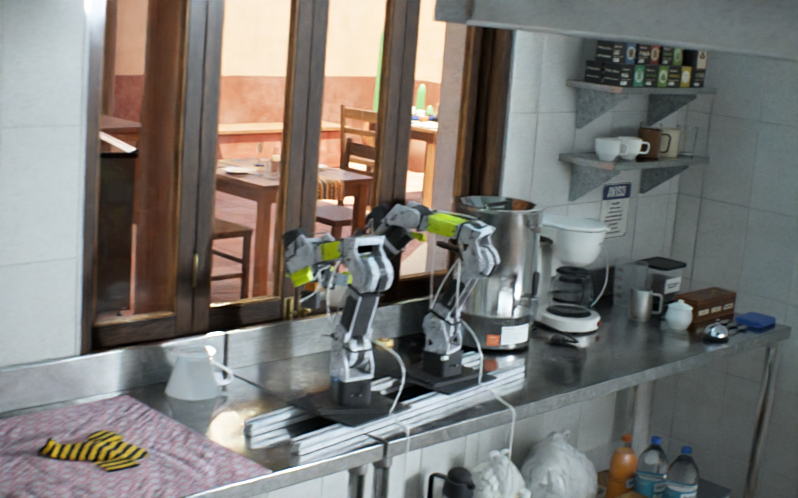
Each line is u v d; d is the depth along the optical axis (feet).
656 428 15.316
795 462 13.950
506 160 12.470
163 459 8.271
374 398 9.416
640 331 12.515
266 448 8.635
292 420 9.139
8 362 8.965
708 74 14.379
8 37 8.479
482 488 12.442
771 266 13.994
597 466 14.753
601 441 14.704
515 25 4.587
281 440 8.810
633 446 15.239
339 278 9.865
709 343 12.245
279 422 9.049
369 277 8.893
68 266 9.174
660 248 14.787
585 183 13.135
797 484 13.949
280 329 10.613
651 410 15.352
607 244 13.994
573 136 13.167
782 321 13.945
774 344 13.138
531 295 11.332
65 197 9.045
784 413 14.010
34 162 8.811
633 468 13.028
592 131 13.388
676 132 13.461
